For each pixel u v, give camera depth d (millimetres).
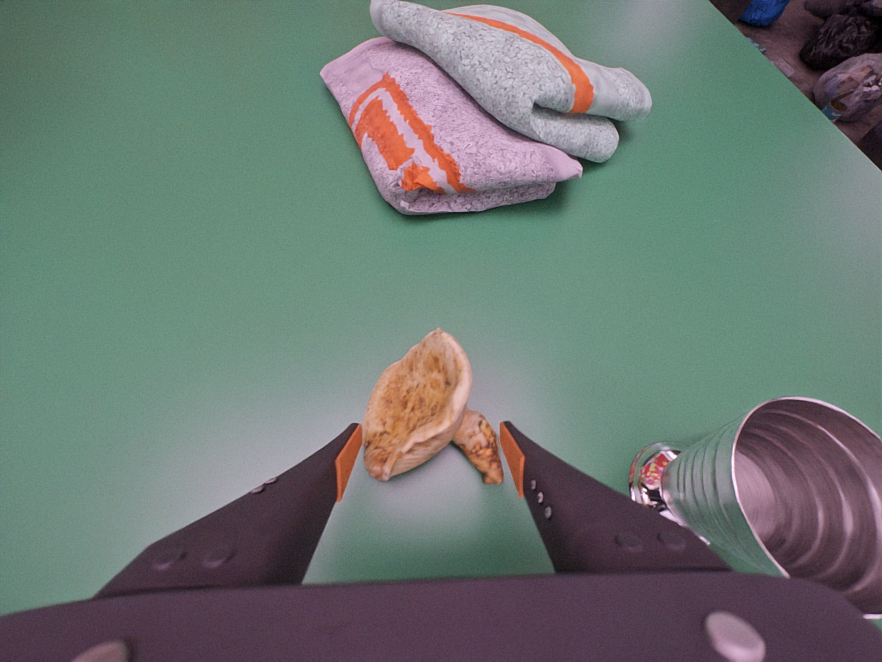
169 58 247
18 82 227
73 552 136
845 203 245
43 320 169
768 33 1959
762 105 281
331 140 229
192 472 149
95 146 212
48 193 197
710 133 263
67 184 200
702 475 117
